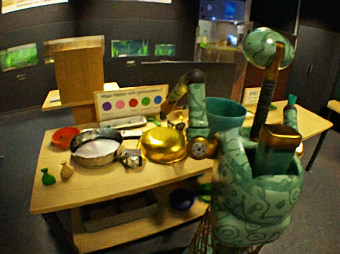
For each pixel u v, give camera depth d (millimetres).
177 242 1264
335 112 3237
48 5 2415
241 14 13620
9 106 2832
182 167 933
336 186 1770
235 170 464
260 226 449
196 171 915
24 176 1633
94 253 1105
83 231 1043
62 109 3175
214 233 537
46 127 2566
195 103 610
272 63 469
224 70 1627
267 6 4159
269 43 440
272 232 468
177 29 3723
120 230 1095
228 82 1712
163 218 1213
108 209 1172
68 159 907
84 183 777
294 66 3563
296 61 3488
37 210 608
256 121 562
